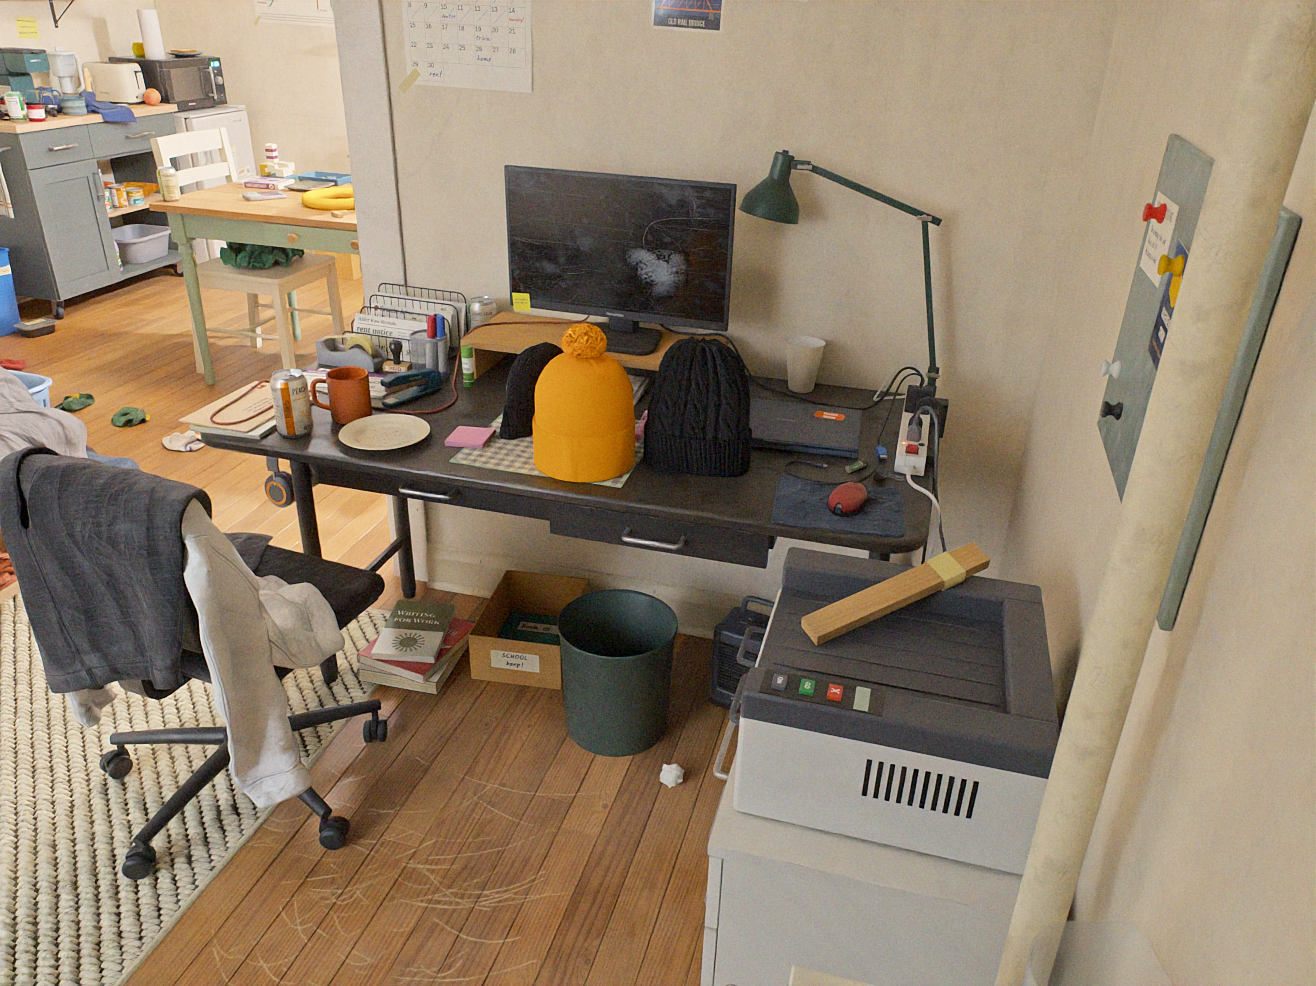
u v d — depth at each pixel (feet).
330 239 12.018
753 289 7.353
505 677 8.009
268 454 6.204
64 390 13.329
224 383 13.728
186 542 5.049
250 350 14.956
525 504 6.071
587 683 7.013
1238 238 2.251
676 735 7.530
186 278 12.974
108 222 16.254
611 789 7.007
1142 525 2.597
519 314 7.775
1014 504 7.411
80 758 7.158
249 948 5.799
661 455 5.982
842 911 3.871
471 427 6.438
